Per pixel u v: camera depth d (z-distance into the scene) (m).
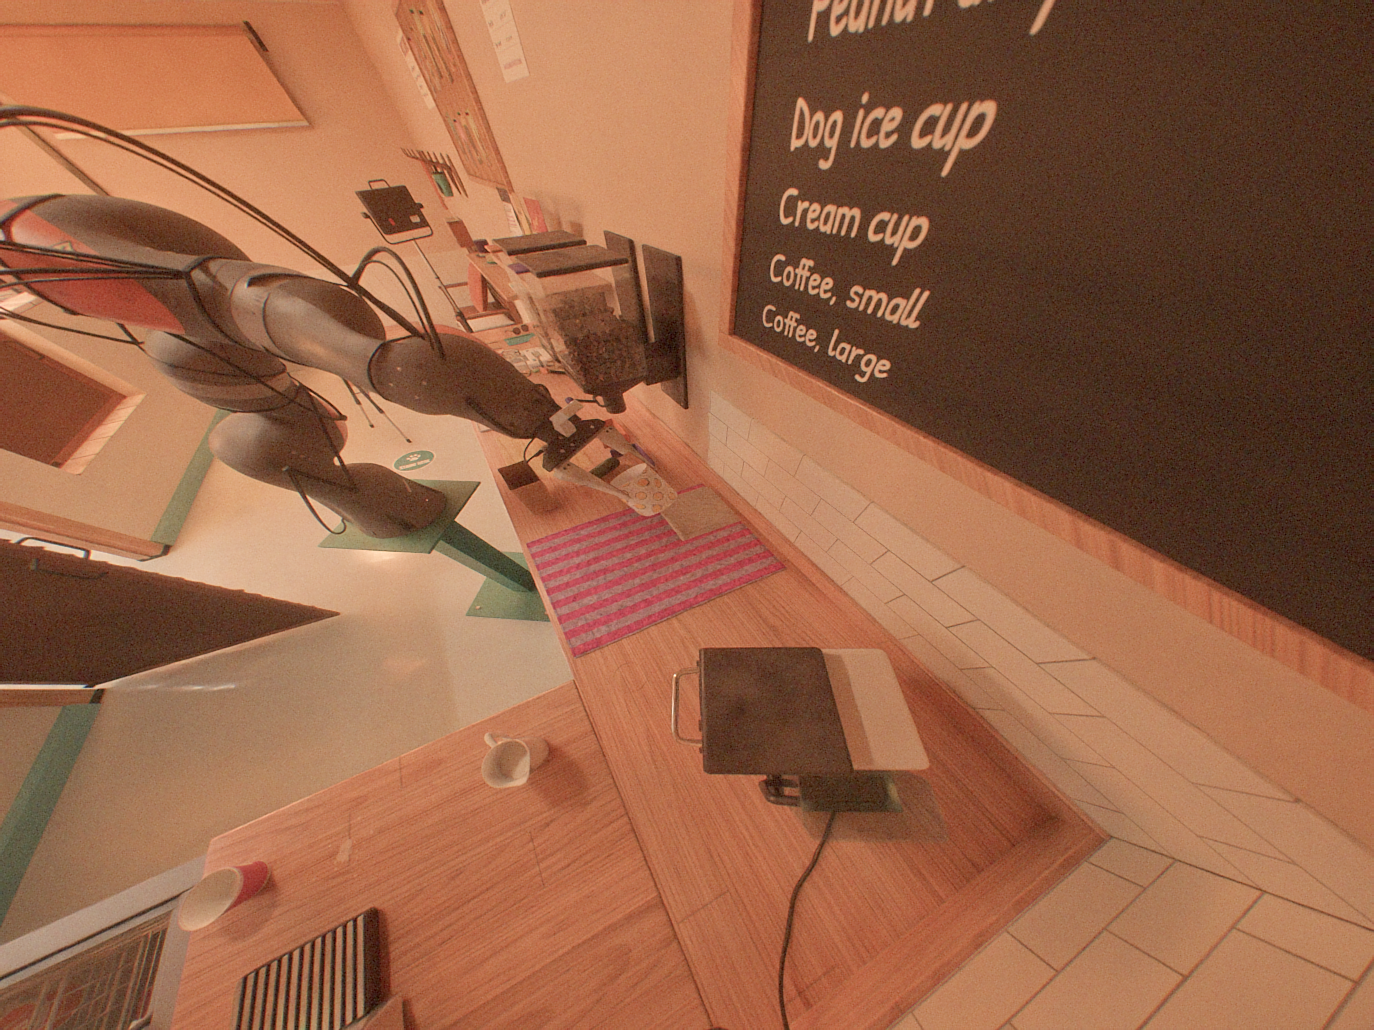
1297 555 0.210
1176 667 0.304
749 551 0.862
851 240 0.331
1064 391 0.260
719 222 0.478
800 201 0.353
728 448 0.821
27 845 1.160
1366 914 0.279
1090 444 0.263
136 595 1.146
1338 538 0.195
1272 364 0.184
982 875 0.482
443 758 0.607
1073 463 0.278
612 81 0.508
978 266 0.264
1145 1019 0.292
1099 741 0.400
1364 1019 0.244
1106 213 0.203
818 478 0.586
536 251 0.644
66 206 0.361
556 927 0.473
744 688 0.447
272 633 1.603
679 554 0.865
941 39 0.220
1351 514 0.188
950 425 0.345
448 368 0.392
